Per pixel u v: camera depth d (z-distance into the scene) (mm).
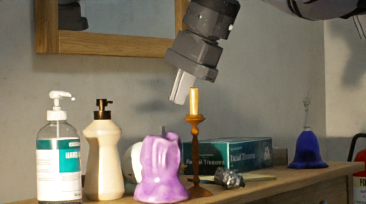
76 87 2075
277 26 3092
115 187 1821
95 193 1815
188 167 2331
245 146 2356
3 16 1858
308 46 3340
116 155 1839
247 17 2883
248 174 2213
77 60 2080
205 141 2367
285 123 3138
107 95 2184
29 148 1923
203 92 2614
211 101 2657
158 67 2396
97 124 1828
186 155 2333
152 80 2368
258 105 2945
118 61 2229
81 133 2088
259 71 2956
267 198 2080
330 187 2443
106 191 1814
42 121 1964
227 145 2284
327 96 3485
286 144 3143
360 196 3291
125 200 1815
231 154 2294
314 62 3391
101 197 1817
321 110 3446
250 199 1931
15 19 1891
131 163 1910
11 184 1870
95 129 1818
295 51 3229
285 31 3153
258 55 2952
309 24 3353
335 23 3468
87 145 2108
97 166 1821
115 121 2213
